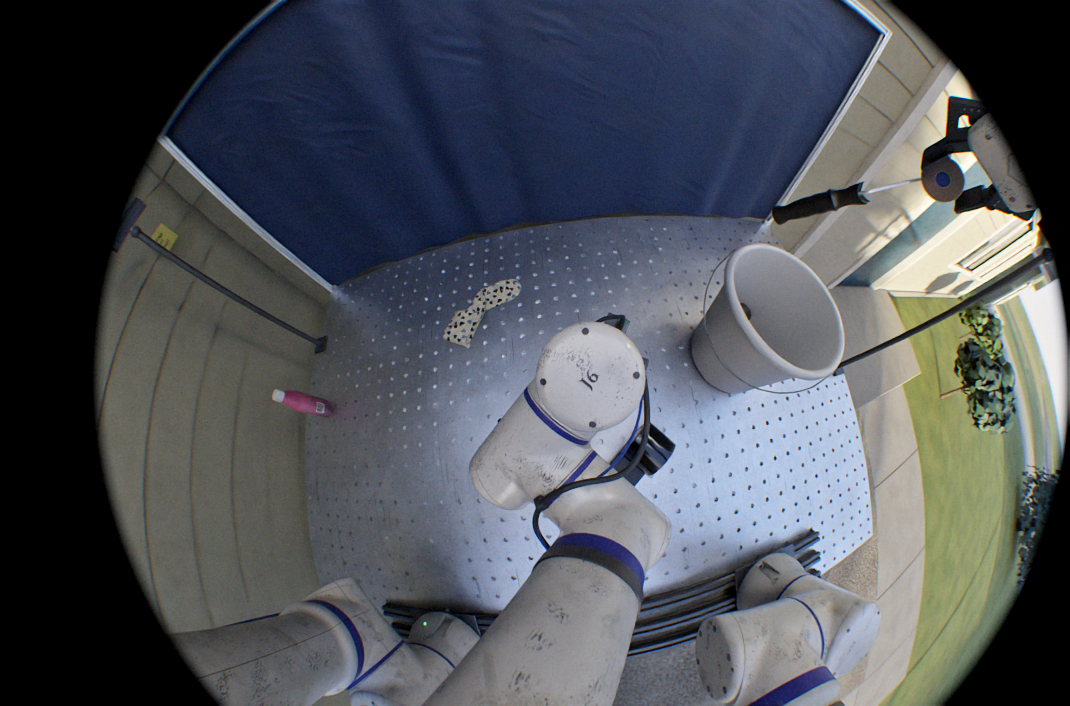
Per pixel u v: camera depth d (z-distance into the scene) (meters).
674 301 0.677
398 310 0.684
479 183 0.580
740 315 0.355
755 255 0.422
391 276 0.729
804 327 0.452
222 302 0.357
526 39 0.243
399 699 0.157
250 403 0.480
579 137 0.500
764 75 0.283
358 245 0.632
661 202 0.742
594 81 0.355
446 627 0.376
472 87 0.325
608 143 0.525
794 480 0.526
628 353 0.206
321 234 0.521
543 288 0.691
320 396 0.603
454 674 0.075
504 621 0.114
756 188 0.653
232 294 0.290
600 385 0.211
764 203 0.729
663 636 0.418
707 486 0.535
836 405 0.582
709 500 0.525
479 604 0.452
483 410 0.593
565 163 0.569
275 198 0.325
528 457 0.256
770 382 0.438
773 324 0.545
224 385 0.375
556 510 0.246
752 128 0.445
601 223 0.770
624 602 0.140
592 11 0.197
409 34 0.163
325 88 0.178
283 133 0.201
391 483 0.535
